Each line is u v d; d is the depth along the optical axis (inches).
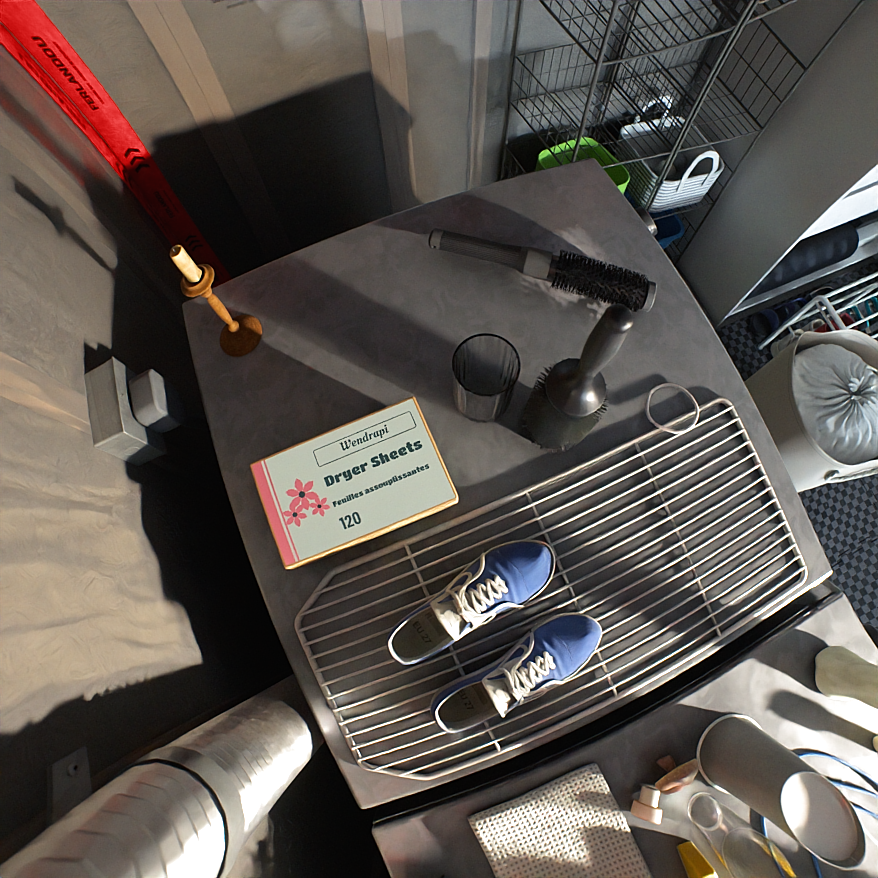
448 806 18.09
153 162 34.24
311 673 19.79
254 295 24.65
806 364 44.15
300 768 17.60
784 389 43.77
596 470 22.01
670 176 52.94
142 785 9.93
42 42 25.75
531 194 26.13
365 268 24.91
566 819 17.38
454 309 24.18
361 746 18.53
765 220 48.85
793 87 38.88
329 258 25.13
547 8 31.15
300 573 20.98
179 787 10.33
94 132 29.81
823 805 14.28
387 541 21.33
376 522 19.14
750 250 53.30
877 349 43.94
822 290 66.89
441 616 17.69
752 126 42.99
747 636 21.50
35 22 25.14
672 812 17.69
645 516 21.41
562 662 18.23
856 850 13.96
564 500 21.68
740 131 46.46
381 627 20.35
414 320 24.05
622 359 23.40
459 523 21.28
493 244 23.42
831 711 18.64
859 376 42.32
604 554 21.02
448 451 22.34
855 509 57.97
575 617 18.98
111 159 31.20
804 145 40.76
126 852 8.43
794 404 42.06
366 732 19.07
